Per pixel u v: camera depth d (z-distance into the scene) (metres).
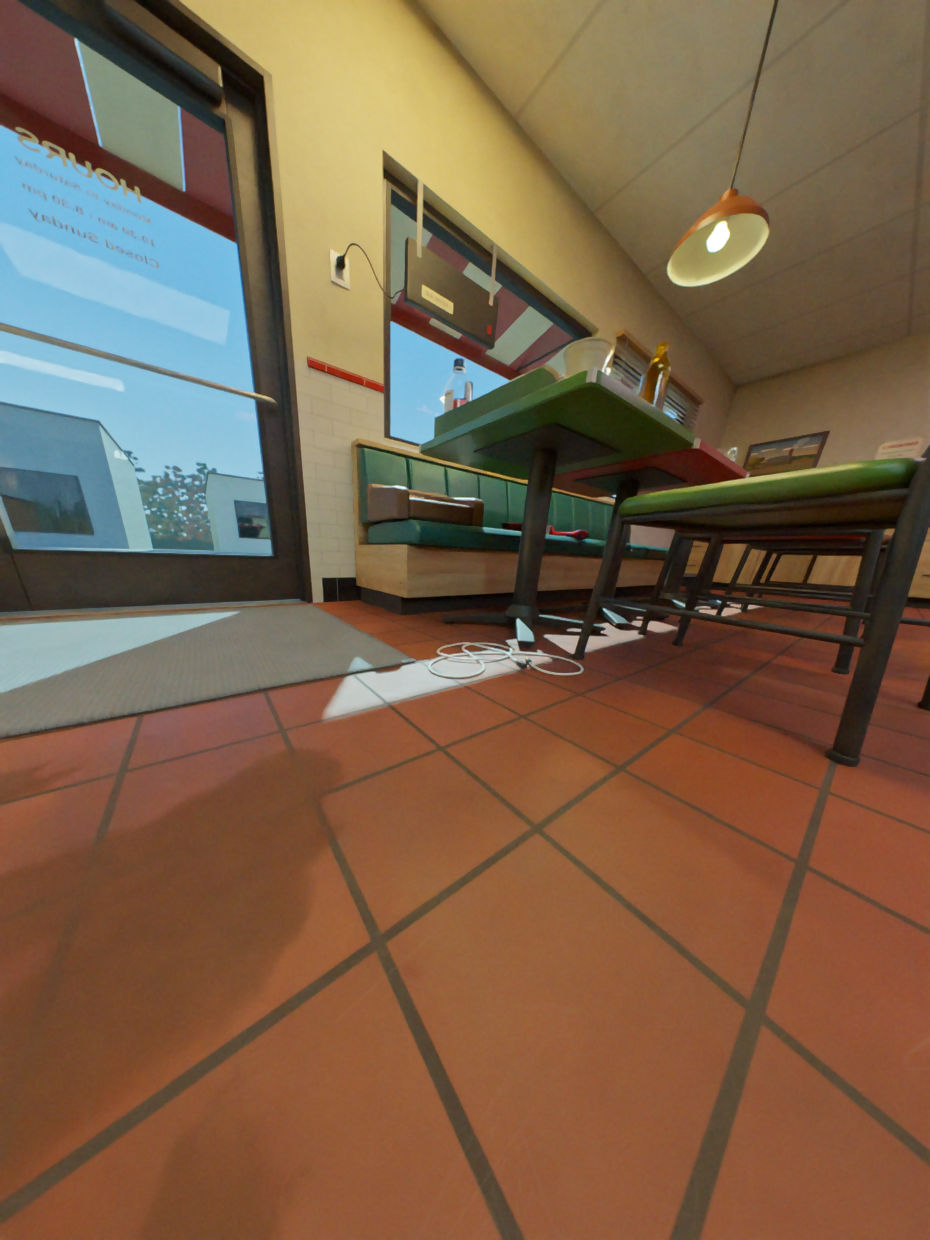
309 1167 0.129
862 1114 0.147
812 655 0.928
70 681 0.548
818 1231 0.121
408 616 1.260
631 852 0.275
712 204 1.692
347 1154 0.132
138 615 1.062
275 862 0.253
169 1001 0.174
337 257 1.162
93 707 0.466
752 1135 0.140
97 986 0.179
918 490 0.353
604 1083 0.153
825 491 0.414
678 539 0.993
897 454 2.689
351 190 1.149
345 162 1.119
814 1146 0.138
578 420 0.740
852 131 1.389
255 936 0.205
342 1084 0.149
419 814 0.306
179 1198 0.122
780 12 1.099
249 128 1.018
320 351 1.232
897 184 1.572
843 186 1.589
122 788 0.323
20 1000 0.172
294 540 1.433
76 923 0.208
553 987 0.186
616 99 1.321
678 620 1.415
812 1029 0.173
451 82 1.227
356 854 0.263
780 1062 0.161
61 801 0.304
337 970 0.190
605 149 1.483
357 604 1.494
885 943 0.215
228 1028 0.165
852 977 0.196
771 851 0.281
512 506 1.852
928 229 1.771
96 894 0.225
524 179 1.490
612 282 1.979
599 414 0.706
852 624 0.750
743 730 0.487
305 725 0.452
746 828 0.305
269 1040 0.162
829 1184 0.130
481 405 0.812
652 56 1.206
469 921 0.218
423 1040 0.164
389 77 1.121
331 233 1.152
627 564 2.113
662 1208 0.124
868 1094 0.153
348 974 0.188
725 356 2.914
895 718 0.548
